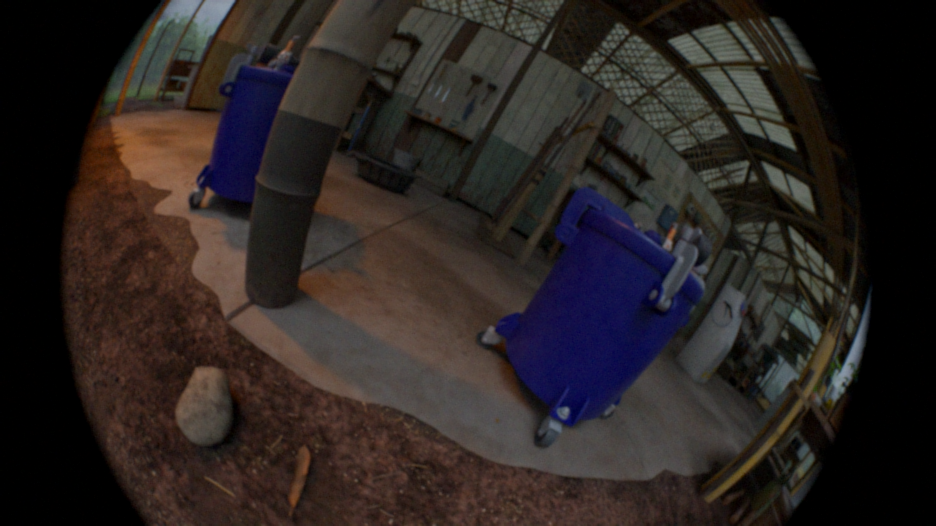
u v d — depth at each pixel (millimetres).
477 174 2756
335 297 471
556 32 1982
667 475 379
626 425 531
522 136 2561
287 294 364
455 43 2195
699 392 1184
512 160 2668
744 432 906
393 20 219
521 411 443
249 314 308
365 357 385
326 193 976
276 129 235
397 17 219
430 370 436
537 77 2330
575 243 436
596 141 2480
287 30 1680
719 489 257
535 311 471
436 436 322
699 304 3789
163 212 292
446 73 2334
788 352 3516
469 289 841
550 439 355
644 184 2573
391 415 319
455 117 2523
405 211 1335
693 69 1718
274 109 389
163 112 742
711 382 1794
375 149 2730
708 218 2528
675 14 995
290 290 368
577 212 451
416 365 430
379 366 385
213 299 279
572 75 2220
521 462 331
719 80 1429
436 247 1056
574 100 2336
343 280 534
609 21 1822
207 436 122
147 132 398
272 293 336
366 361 379
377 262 689
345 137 2167
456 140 2637
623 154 2335
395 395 351
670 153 2370
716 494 256
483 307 773
